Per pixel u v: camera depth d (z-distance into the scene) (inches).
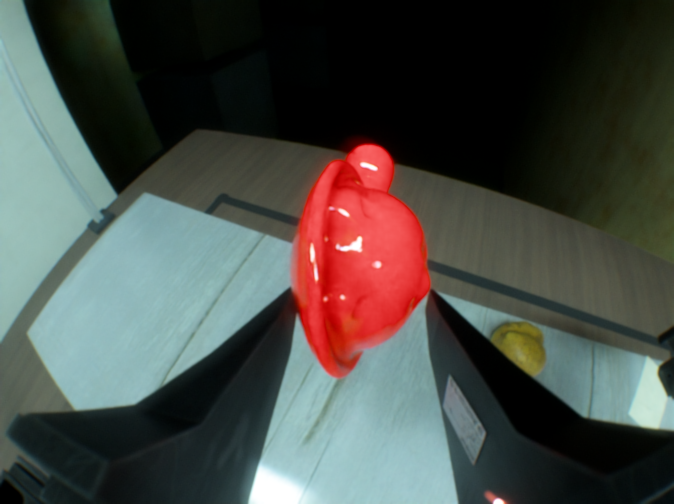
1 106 15.03
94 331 14.07
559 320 13.97
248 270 16.94
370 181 4.82
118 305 15.34
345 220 2.84
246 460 2.34
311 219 2.46
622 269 15.77
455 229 18.63
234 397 2.16
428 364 13.11
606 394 10.67
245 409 2.35
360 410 11.89
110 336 13.95
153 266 17.29
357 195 2.99
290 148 25.38
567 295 14.94
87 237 19.53
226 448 1.99
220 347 2.52
